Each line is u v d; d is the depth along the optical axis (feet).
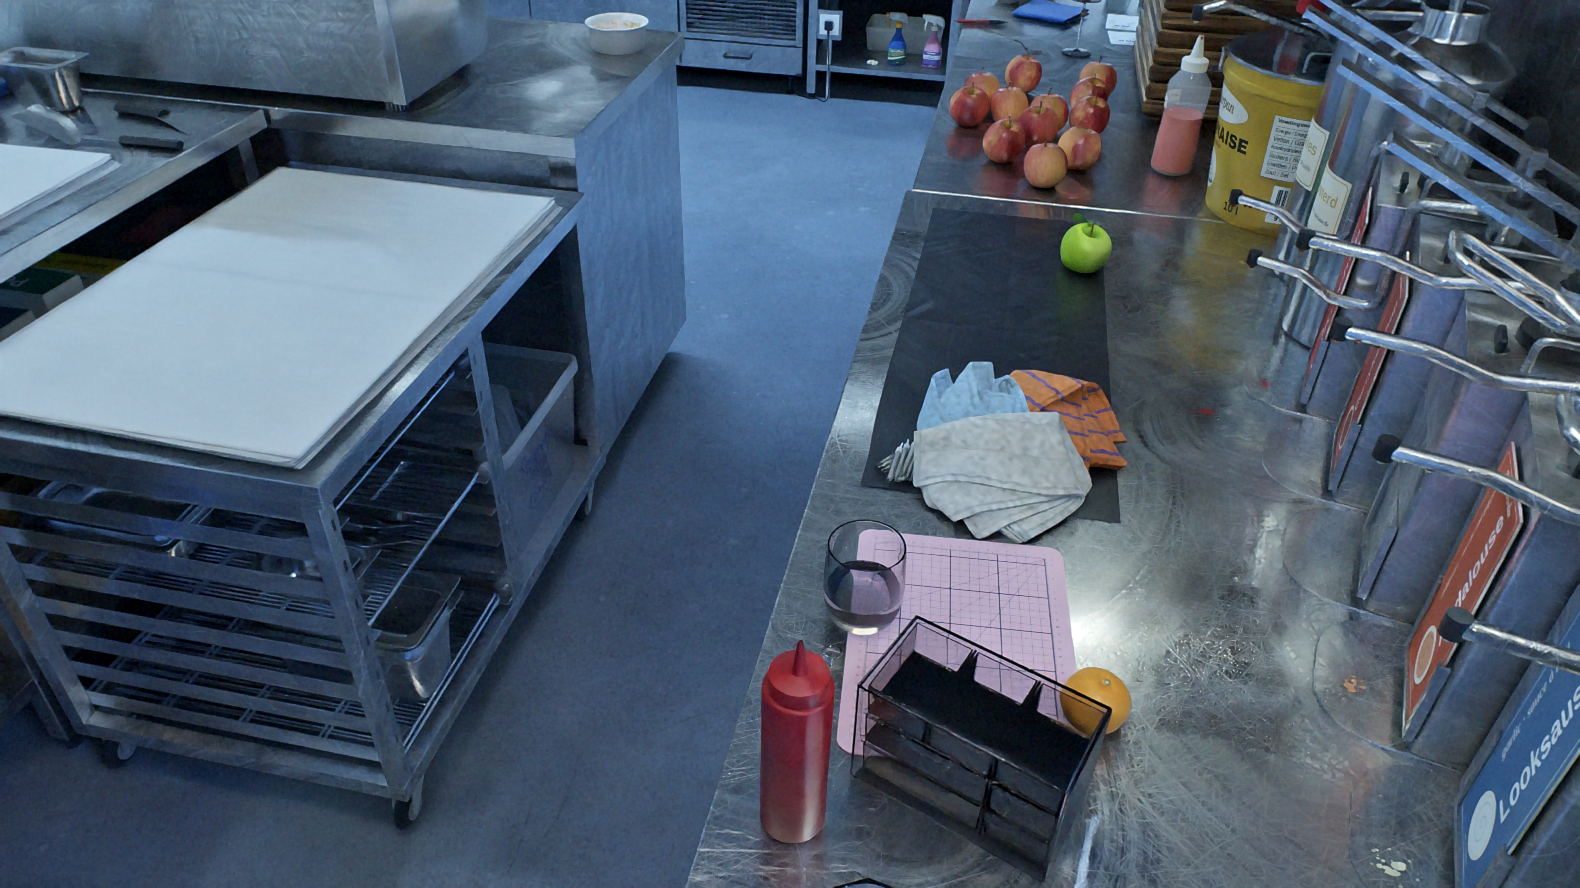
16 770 6.549
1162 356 4.982
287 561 5.618
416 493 6.245
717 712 6.999
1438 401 3.418
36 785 6.466
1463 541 3.167
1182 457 4.358
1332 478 4.081
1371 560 3.579
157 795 6.426
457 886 5.991
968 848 2.919
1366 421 3.913
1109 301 5.396
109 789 6.453
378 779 5.984
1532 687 2.689
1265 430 4.520
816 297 11.485
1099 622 3.608
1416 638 3.379
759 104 16.281
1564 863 2.457
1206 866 2.888
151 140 6.747
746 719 3.256
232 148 7.355
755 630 7.588
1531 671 2.785
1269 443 4.429
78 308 5.760
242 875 6.021
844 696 3.321
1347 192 4.665
